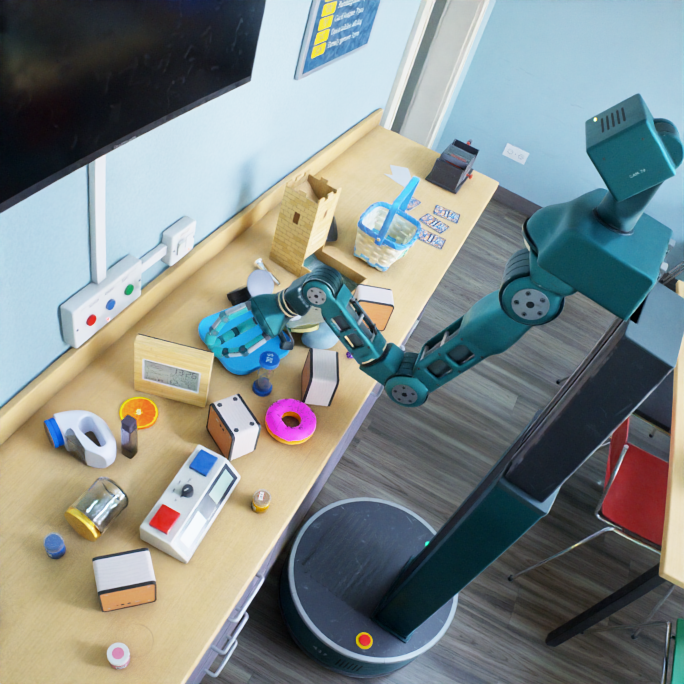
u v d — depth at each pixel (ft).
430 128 11.484
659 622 5.559
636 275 2.560
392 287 5.434
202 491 3.435
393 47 6.792
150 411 3.882
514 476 3.594
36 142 2.344
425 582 4.664
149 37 2.640
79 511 3.075
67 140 2.516
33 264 3.072
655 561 7.664
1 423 3.336
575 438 3.194
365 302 4.757
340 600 5.497
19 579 2.945
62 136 2.472
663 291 3.107
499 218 12.750
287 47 4.454
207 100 3.421
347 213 6.060
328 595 5.502
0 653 2.664
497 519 3.810
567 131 11.757
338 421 4.259
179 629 3.021
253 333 4.609
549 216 2.892
